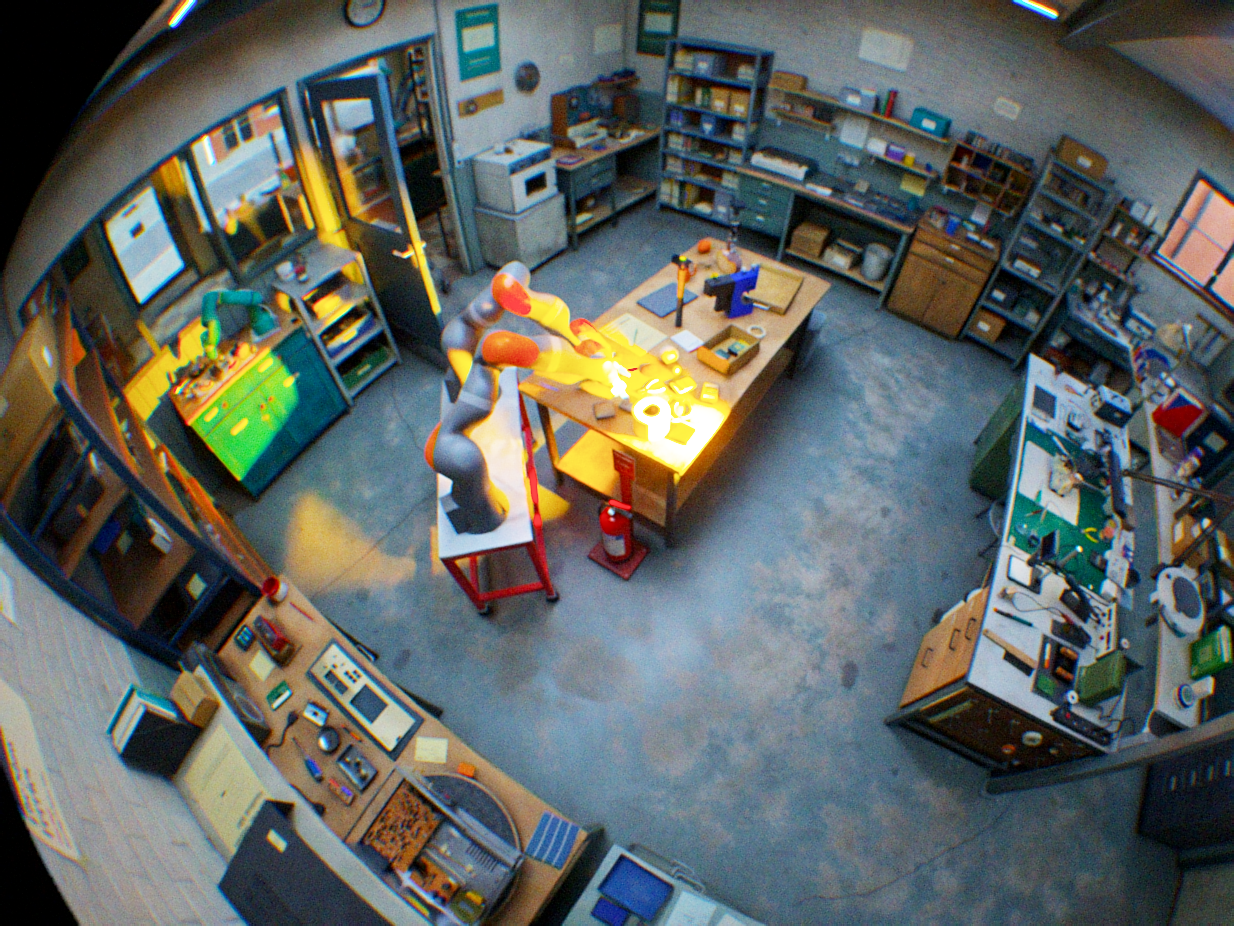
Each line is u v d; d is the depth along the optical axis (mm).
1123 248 3105
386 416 3050
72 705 482
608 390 2262
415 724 1362
